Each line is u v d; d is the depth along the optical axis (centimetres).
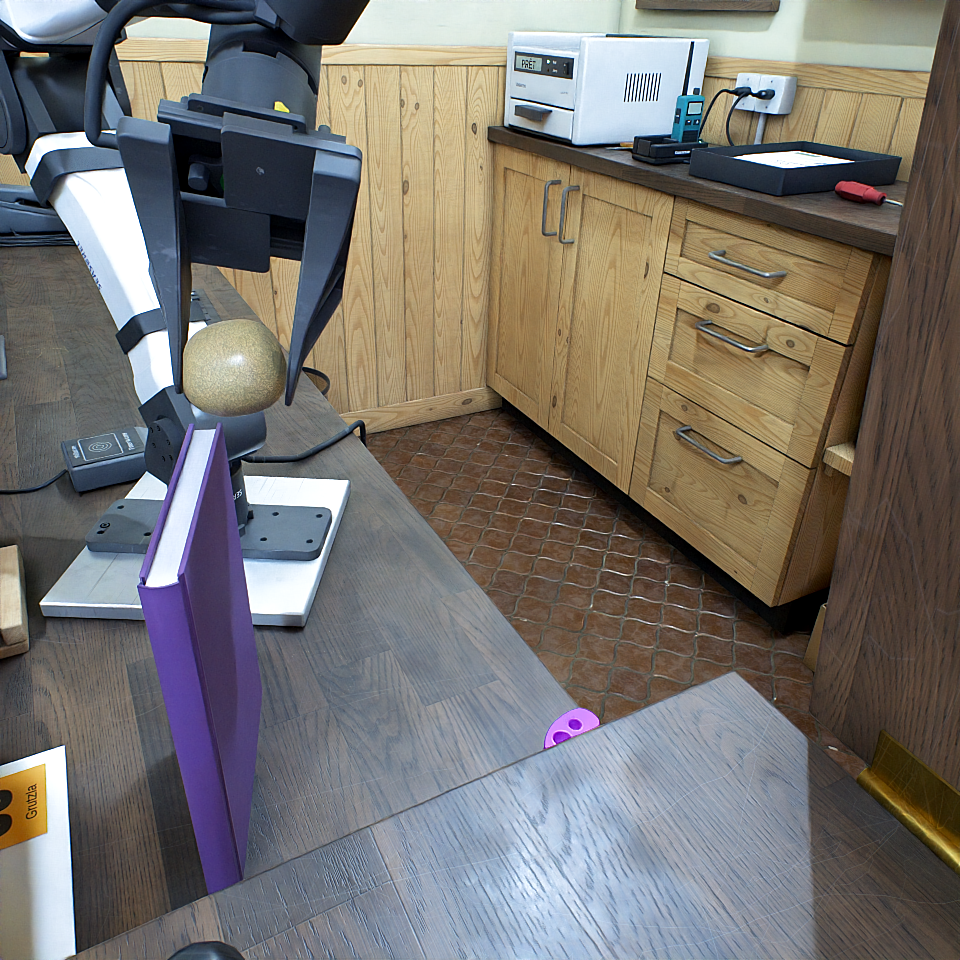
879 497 28.2
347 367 239.0
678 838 31.8
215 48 39.5
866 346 141.1
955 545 26.1
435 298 242.1
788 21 180.7
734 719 37.3
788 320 148.4
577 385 217.9
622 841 31.6
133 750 51.8
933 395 24.8
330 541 70.7
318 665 58.7
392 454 242.6
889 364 25.8
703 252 165.0
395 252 228.9
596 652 169.8
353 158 35.3
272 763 51.1
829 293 140.3
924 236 23.2
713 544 180.7
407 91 209.6
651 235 176.8
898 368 25.5
